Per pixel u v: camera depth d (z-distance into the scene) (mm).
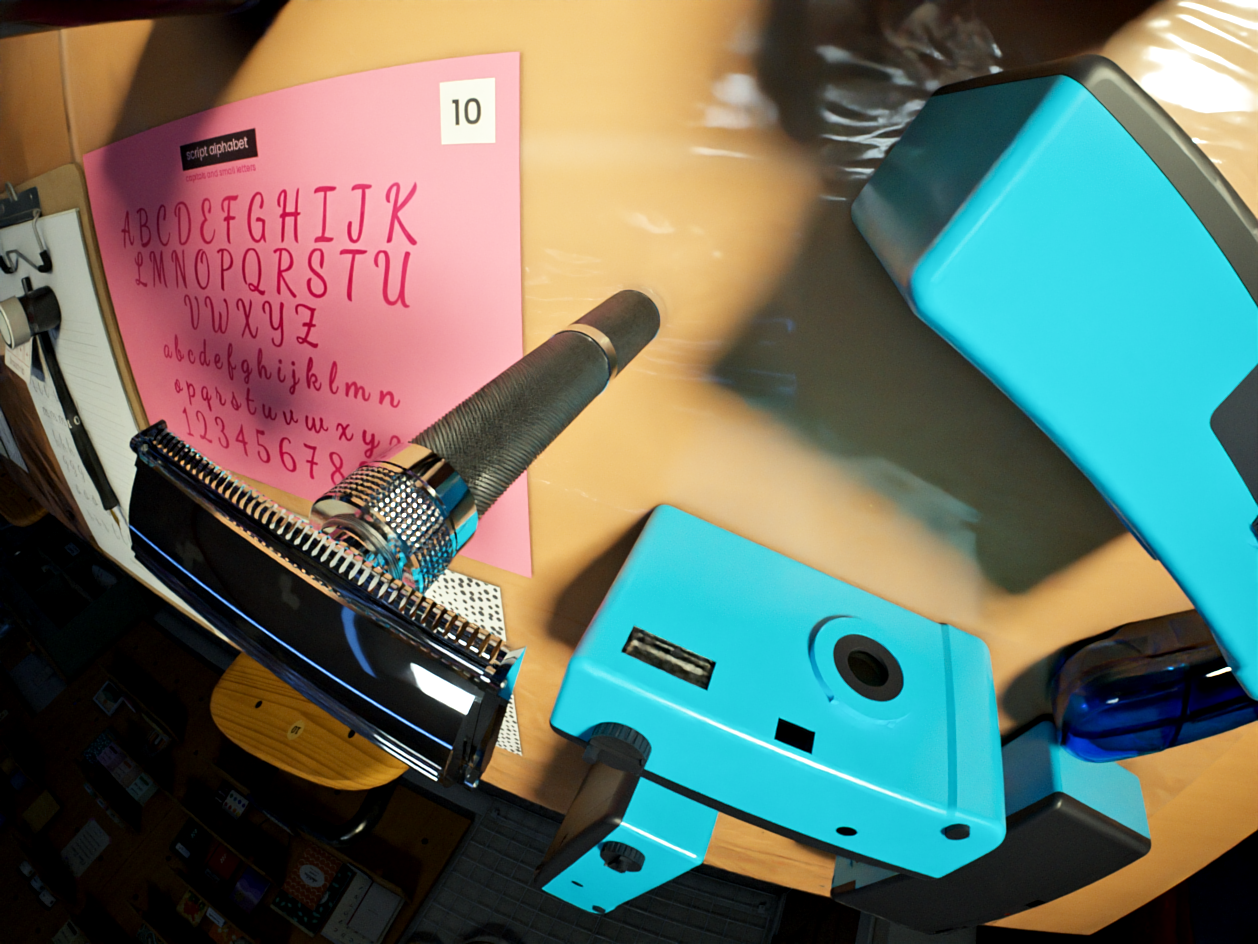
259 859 1854
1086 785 125
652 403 148
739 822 242
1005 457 117
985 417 115
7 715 2119
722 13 93
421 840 2028
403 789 2215
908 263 51
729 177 112
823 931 1247
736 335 130
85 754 2041
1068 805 118
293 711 517
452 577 219
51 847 1629
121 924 1463
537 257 139
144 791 1876
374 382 181
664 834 151
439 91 122
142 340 231
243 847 1884
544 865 201
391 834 2036
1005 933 707
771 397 135
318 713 499
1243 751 116
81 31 148
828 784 106
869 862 117
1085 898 186
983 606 138
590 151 119
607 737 118
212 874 1738
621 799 157
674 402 146
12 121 197
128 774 1926
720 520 159
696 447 150
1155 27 57
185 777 2101
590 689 118
